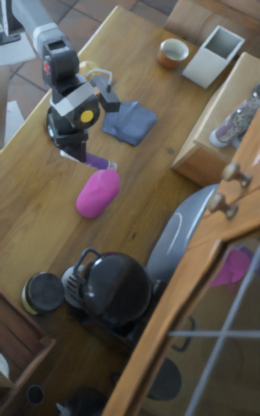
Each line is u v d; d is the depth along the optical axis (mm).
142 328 743
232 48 1212
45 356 931
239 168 526
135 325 747
